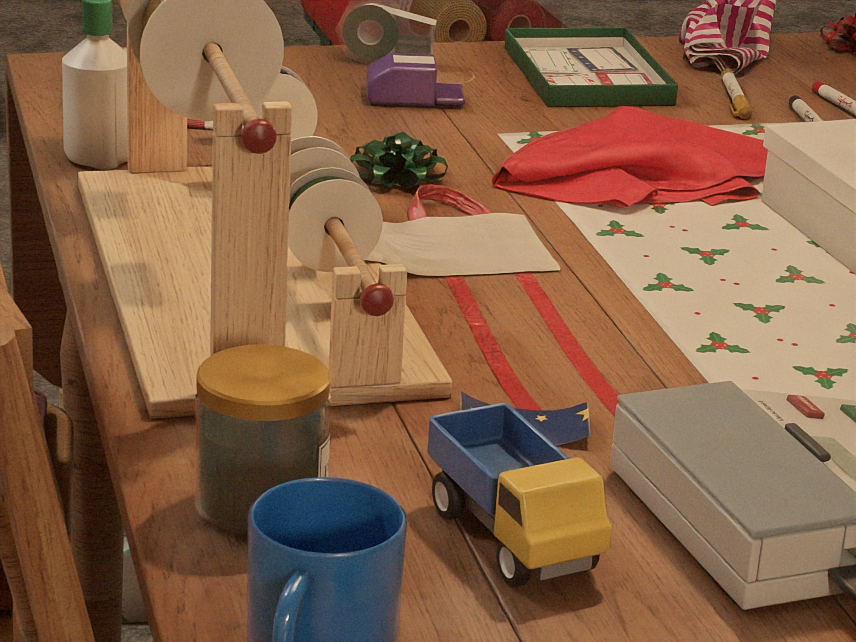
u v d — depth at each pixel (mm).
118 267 1549
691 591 1204
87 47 1739
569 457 1345
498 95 2008
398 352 1387
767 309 1576
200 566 1201
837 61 2169
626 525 1269
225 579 1189
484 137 1896
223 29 1430
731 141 1883
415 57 1970
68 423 2006
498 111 1965
